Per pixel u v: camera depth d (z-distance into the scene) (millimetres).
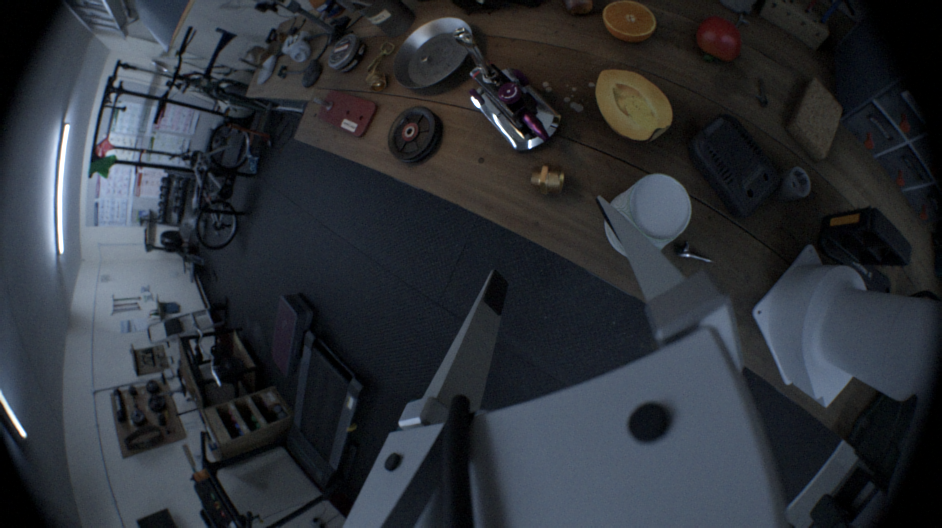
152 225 2933
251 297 2525
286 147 2111
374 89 418
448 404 99
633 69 253
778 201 186
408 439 74
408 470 61
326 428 1793
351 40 413
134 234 2652
